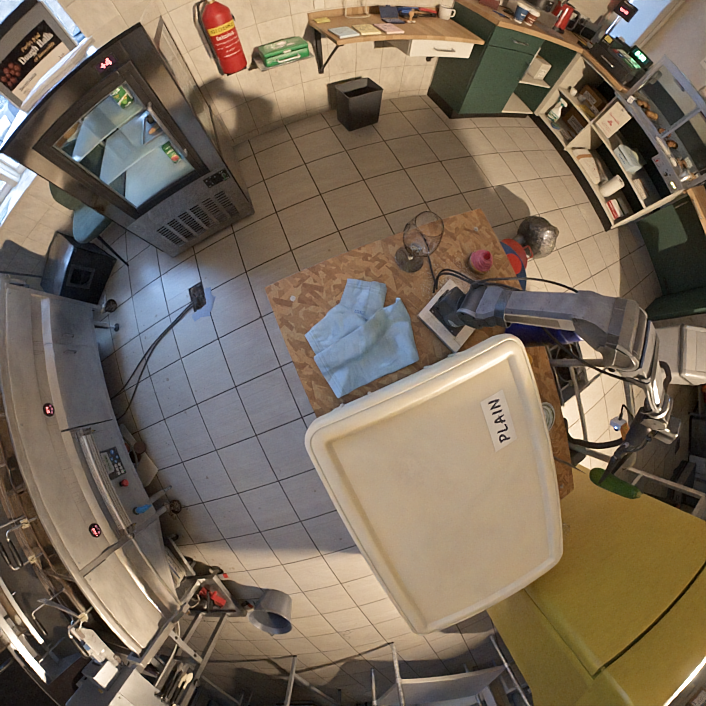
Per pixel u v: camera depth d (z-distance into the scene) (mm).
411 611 336
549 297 303
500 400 370
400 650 1187
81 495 629
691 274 869
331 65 1007
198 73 724
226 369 1300
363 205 1355
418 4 597
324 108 1367
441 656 1176
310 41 788
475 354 363
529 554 354
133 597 552
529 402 361
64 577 369
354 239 1343
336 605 1221
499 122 1421
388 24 622
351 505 350
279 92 1102
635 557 319
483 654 1168
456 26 653
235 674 1123
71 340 867
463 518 360
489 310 400
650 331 195
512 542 356
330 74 1079
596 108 898
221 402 1291
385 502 361
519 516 360
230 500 1260
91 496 675
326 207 1355
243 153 1375
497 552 355
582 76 760
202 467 1269
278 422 1289
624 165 881
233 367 1301
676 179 519
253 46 707
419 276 602
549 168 1403
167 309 1316
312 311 595
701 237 661
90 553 500
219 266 1330
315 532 1256
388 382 588
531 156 1405
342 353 567
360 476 363
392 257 604
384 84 1264
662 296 1272
